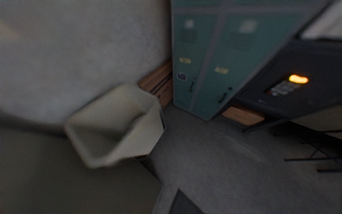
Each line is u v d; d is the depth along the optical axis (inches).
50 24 9.70
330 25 9.80
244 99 23.05
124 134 27.84
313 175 24.73
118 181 13.78
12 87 9.33
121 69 19.37
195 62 20.22
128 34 17.48
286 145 30.30
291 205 21.29
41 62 10.24
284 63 14.22
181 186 24.67
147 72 27.29
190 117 39.73
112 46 15.95
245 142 31.62
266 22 10.70
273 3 9.53
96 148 12.97
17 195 5.84
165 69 31.62
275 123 23.01
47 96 11.75
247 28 11.94
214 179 25.32
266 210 21.01
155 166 28.07
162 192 24.03
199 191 23.83
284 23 10.03
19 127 10.81
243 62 15.06
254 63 14.31
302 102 16.58
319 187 23.05
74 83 13.58
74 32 11.43
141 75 25.57
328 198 21.65
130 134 12.13
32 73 10.03
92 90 16.17
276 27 10.55
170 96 44.65
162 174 26.64
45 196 6.73
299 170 25.65
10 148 7.95
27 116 11.00
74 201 7.70
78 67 13.21
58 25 10.17
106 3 12.86
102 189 10.63
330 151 28.40
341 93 13.03
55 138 12.86
